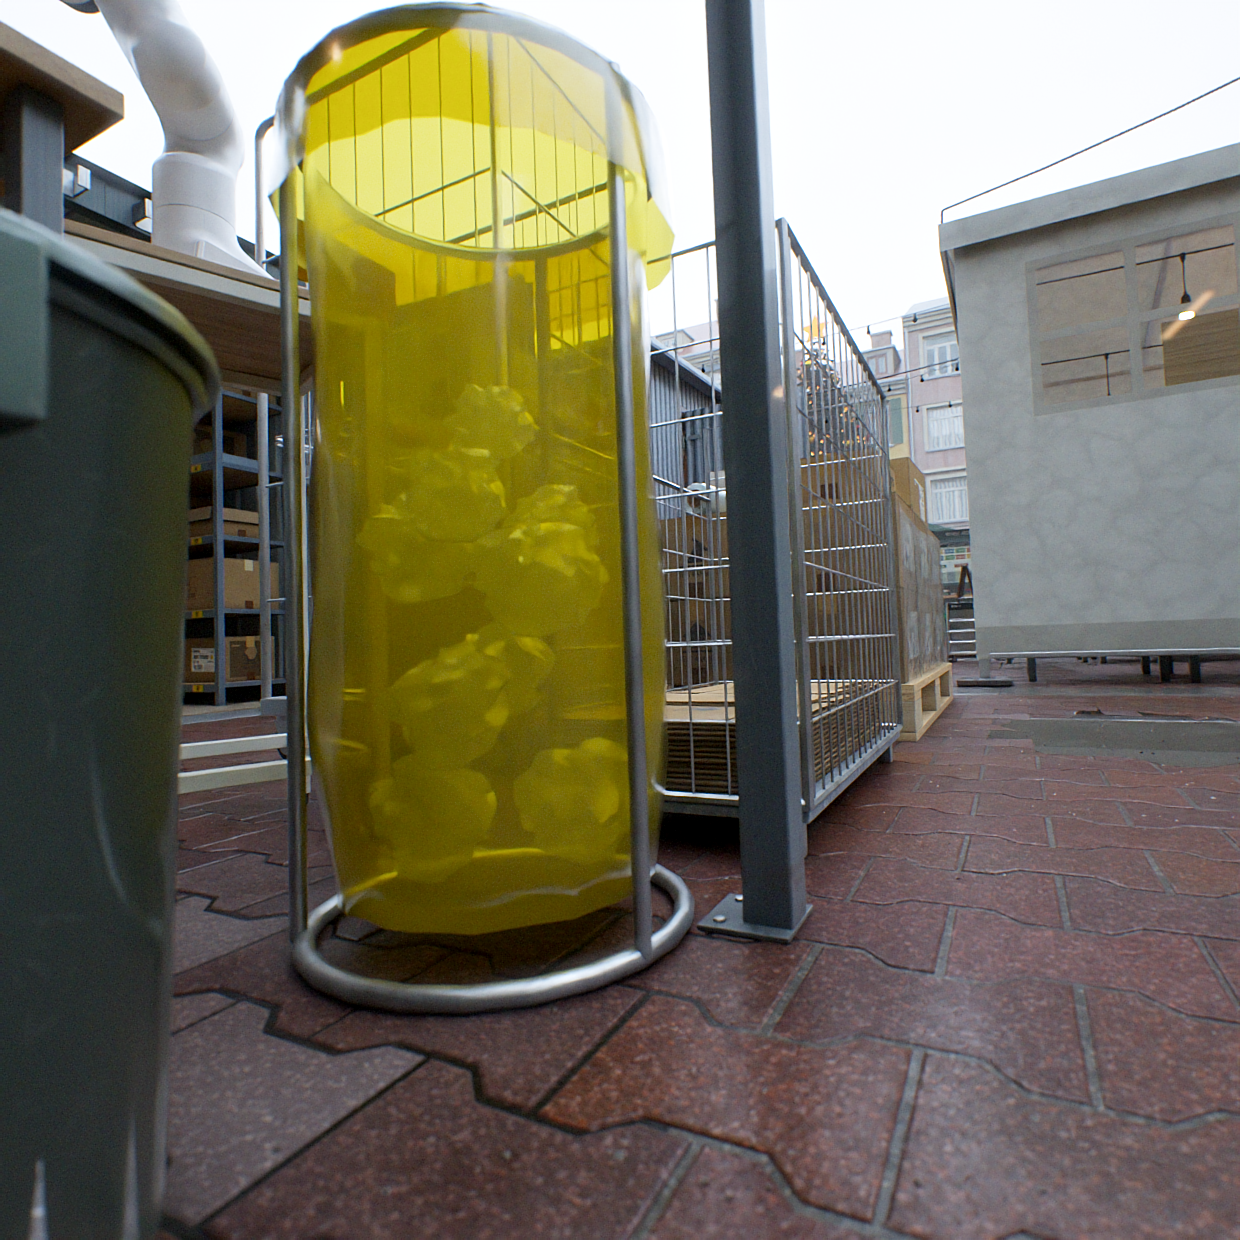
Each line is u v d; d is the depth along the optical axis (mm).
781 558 699
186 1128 430
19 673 259
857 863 875
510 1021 537
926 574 2430
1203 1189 355
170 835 353
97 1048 290
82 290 279
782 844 677
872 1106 426
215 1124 432
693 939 673
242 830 1149
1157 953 609
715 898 775
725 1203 358
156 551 330
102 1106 293
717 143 723
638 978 601
